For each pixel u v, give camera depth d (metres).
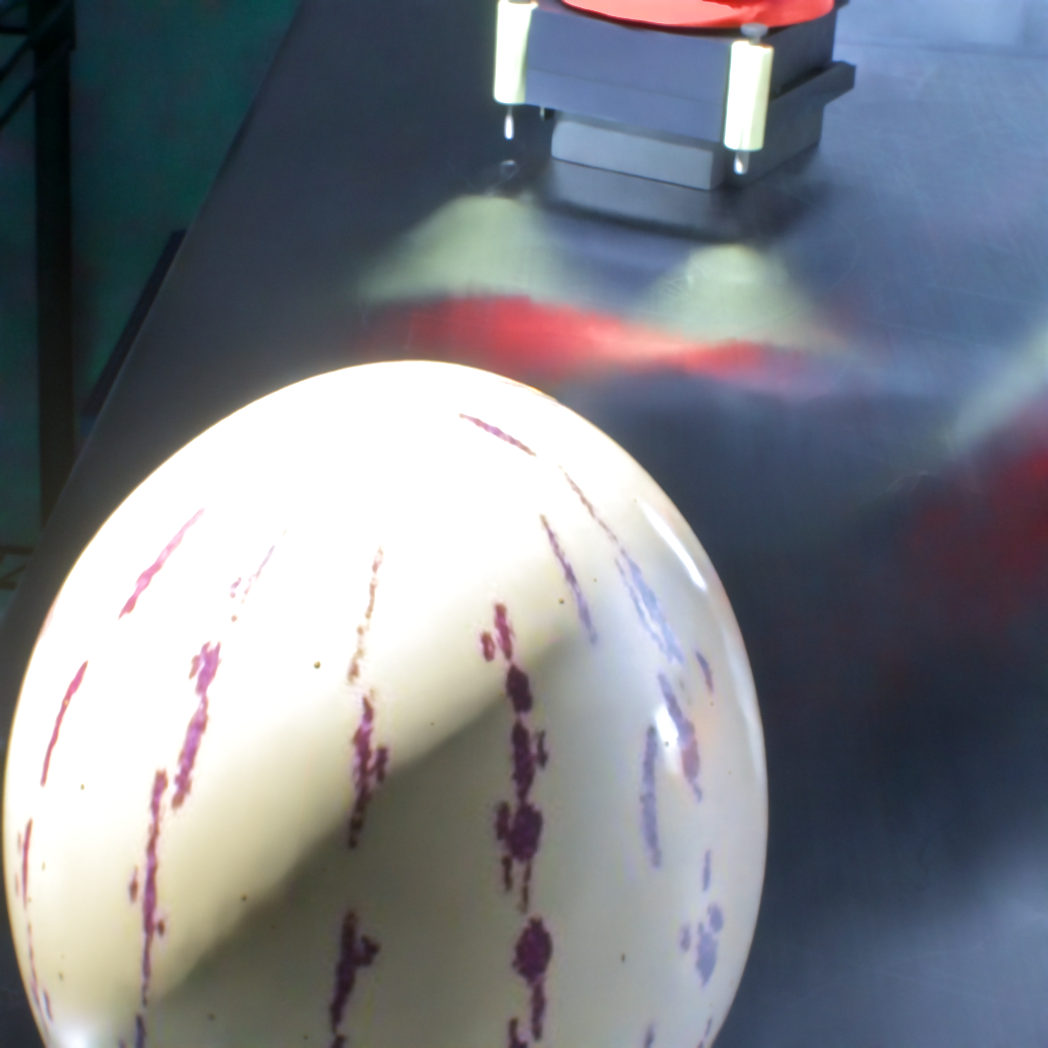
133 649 0.216
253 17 1.770
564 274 0.534
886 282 0.542
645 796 0.216
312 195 0.573
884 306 0.529
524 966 0.213
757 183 0.602
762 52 0.574
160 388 0.465
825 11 0.600
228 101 1.796
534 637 0.211
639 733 0.215
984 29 0.759
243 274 0.523
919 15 0.770
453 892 0.209
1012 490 0.446
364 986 0.211
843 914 0.321
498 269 0.535
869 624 0.395
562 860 0.212
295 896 0.209
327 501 0.213
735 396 0.478
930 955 0.314
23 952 0.234
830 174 0.612
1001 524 0.432
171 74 1.789
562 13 0.594
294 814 0.208
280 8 1.766
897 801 0.347
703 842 0.223
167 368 0.474
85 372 1.885
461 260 0.539
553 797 0.211
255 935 0.211
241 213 0.559
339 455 0.216
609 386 0.479
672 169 0.596
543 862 0.211
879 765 0.356
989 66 0.719
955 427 0.471
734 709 0.228
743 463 0.449
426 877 0.209
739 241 0.561
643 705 0.216
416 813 0.208
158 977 0.216
